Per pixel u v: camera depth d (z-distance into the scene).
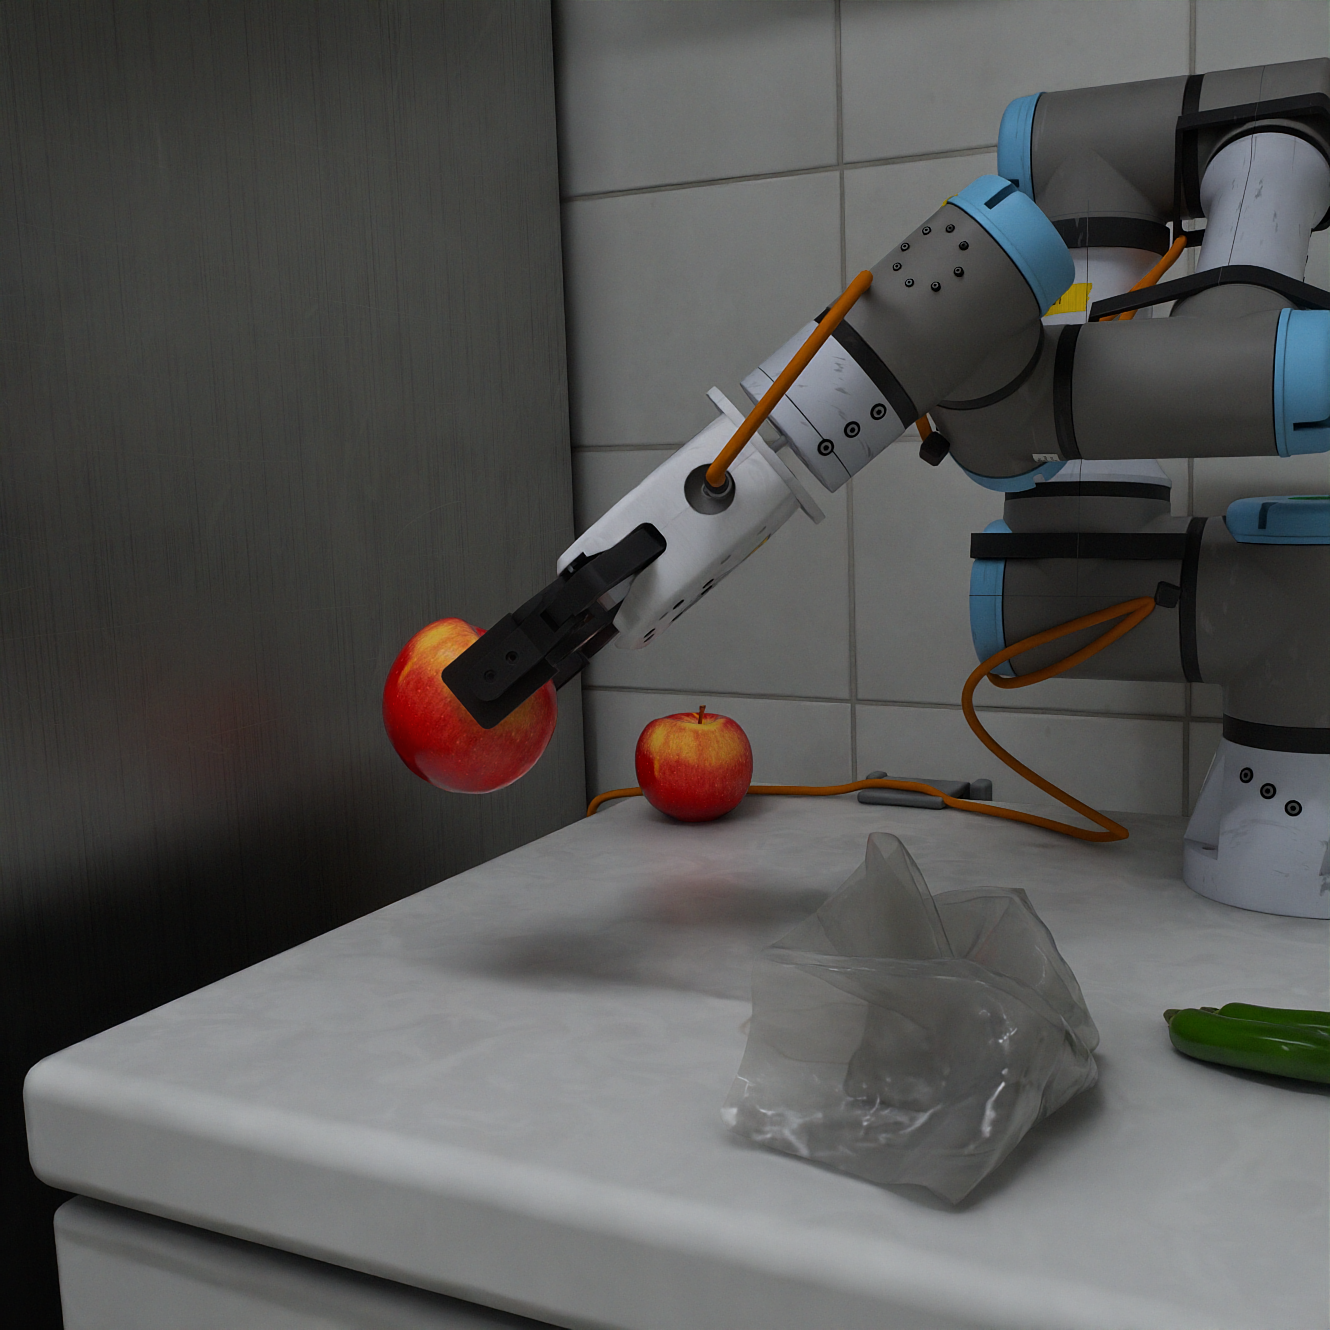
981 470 0.766
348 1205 0.589
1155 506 0.852
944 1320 0.479
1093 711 1.145
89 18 0.851
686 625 1.292
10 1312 0.837
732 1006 0.706
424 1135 0.586
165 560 0.913
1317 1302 0.456
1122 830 0.921
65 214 0.842
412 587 1.116
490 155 1.180
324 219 1.021
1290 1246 0.487
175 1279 0.659
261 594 0.983
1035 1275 0.477
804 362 0.603
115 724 0.885
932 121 1.138
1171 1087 0.604
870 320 0.660
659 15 1.225
